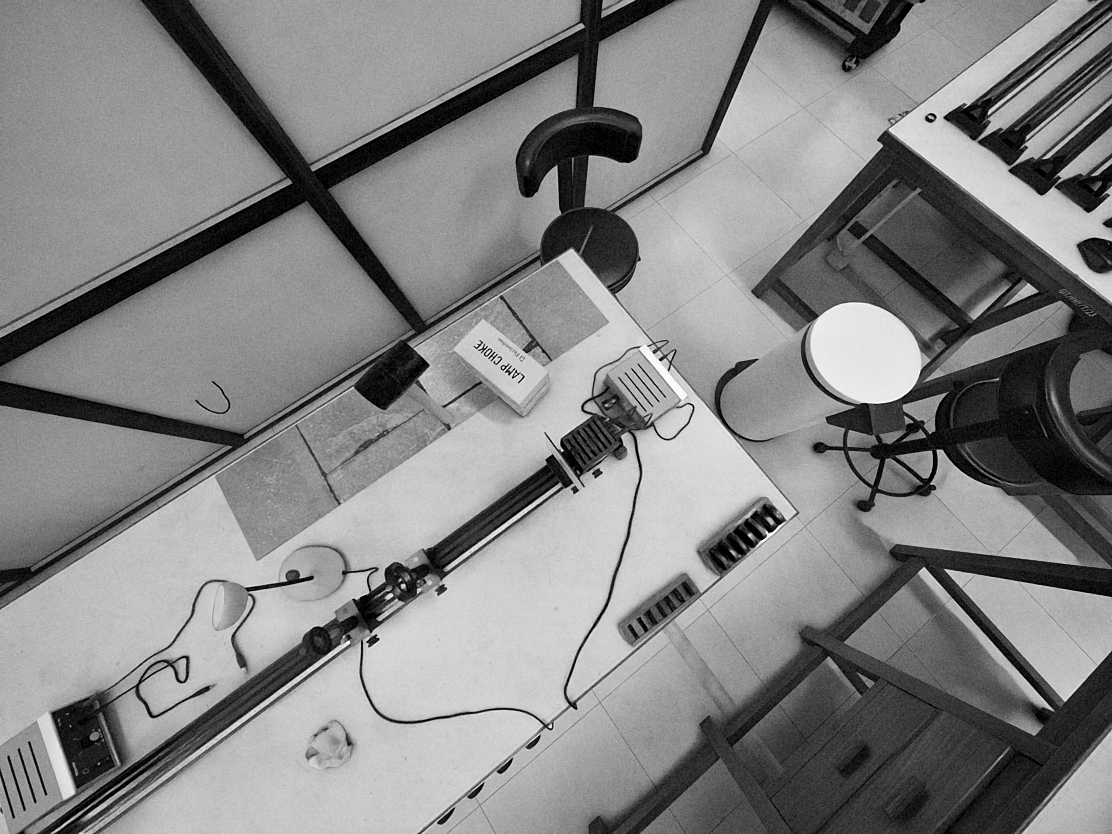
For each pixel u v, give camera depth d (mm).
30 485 1296
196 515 854
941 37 2428
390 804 723
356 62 903
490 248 1749
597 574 823
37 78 657
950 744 908
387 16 870
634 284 1990
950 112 1116
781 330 1925
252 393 1579
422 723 755
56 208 798
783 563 1652
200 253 1011
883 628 1588
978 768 838
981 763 842
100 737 734
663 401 838
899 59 2381
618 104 1510
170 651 787
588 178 1768
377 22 868
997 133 1072
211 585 818
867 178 1257
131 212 876
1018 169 1069
